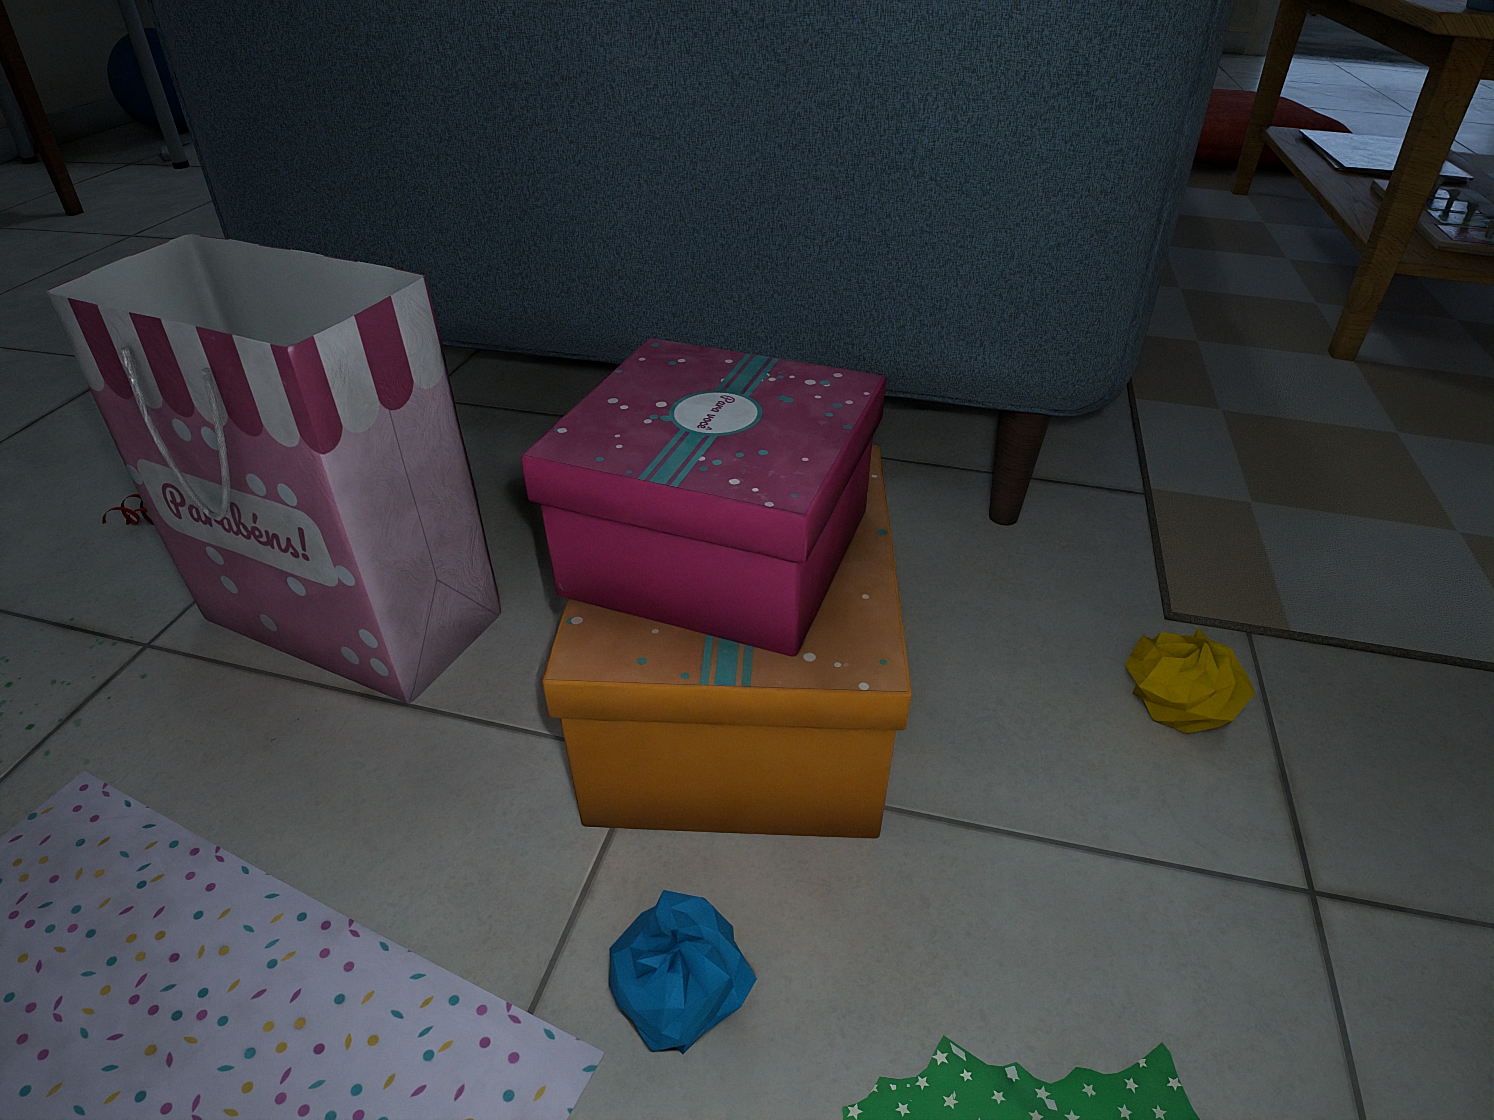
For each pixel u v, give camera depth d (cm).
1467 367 112.6
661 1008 44.7
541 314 79.0
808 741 52.7
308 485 56.4
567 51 64.7
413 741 65.3
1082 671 70.5
